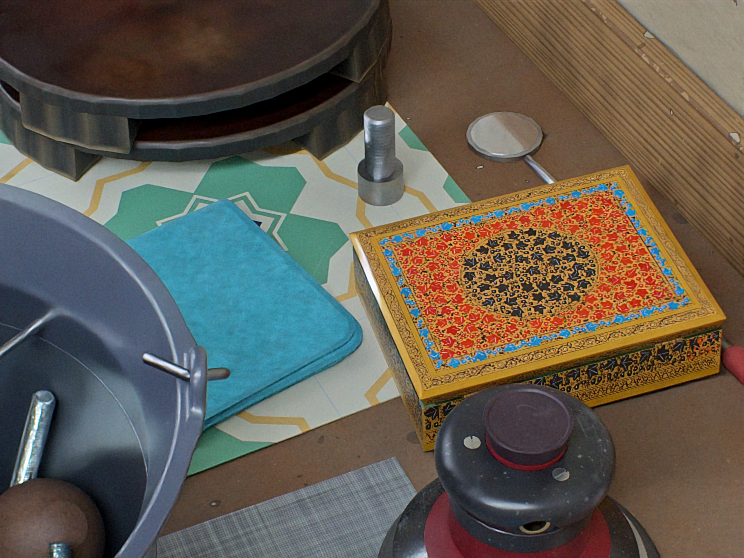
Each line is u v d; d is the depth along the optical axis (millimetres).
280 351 1019
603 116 1167
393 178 1115
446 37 1265
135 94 1079
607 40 1128
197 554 919
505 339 963
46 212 777
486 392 846
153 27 1132
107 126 1092
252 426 987
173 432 679
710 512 937
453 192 1135
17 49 1117
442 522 867
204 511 943
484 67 1237
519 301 984
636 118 1126
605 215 1032
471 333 968
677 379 992
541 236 1022
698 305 973
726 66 1051
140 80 1090
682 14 1078
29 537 805
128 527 827
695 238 1099
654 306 974
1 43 1122
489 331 968
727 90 1059
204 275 1069
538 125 1180
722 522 932
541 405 819
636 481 954
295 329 1033
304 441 979
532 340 961
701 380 1009
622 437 977
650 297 980
